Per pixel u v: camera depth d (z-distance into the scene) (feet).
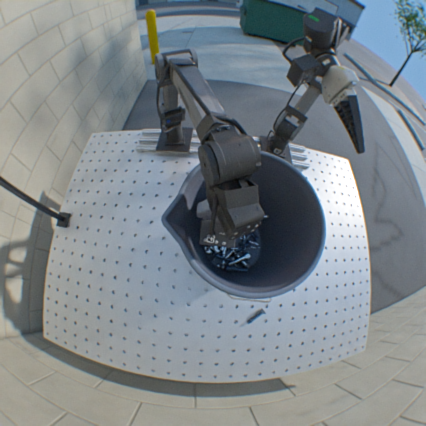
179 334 1.539
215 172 0.697
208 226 1.074
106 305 1.579
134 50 5.118
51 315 1.432
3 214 1.672
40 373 0.996
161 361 1.415
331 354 1.439
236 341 1.536
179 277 1.747
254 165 0.727
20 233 2.083
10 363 0.751
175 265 1.787
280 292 0.899
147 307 1.616
